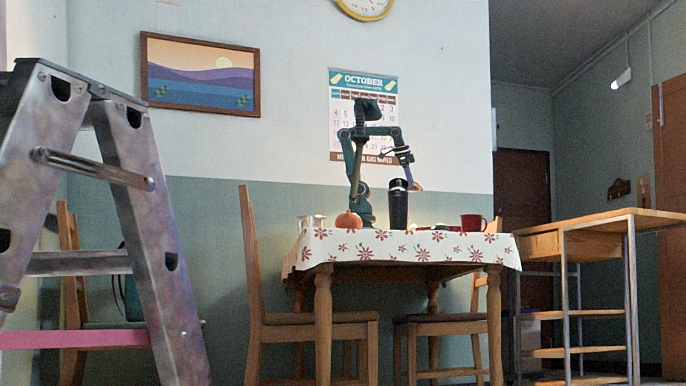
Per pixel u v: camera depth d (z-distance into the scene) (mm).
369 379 2765
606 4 5310
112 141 1168
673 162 4921
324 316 2621
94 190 3304
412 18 4042
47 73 1052
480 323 3516
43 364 2886
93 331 1151
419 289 3932
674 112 4925
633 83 5653
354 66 3873
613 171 5946
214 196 3515
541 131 7003
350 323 2767
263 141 3635
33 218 1017
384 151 3904
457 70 4139
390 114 3936
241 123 3597
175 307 1284
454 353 3993
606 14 5478
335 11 3852
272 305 3590
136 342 1238
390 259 2688
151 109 3430
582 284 6468
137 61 3423
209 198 3505
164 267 1261
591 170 6316
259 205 3601
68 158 1072
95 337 1154
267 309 3579
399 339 3685
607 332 6027
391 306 3856
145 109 1234
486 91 4211
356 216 2698
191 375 1320
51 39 3034
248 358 2614
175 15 3510
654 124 5061
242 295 3534
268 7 3702
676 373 4840
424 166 4002
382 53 3948
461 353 4011
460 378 3997
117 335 1198
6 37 2461
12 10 2534
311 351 3655
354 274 3682
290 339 2675
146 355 3338
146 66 3416
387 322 3839
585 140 6428
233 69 3589
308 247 2559
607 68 6051
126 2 3426
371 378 2769
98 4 3377
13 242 987
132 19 3430
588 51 6191
